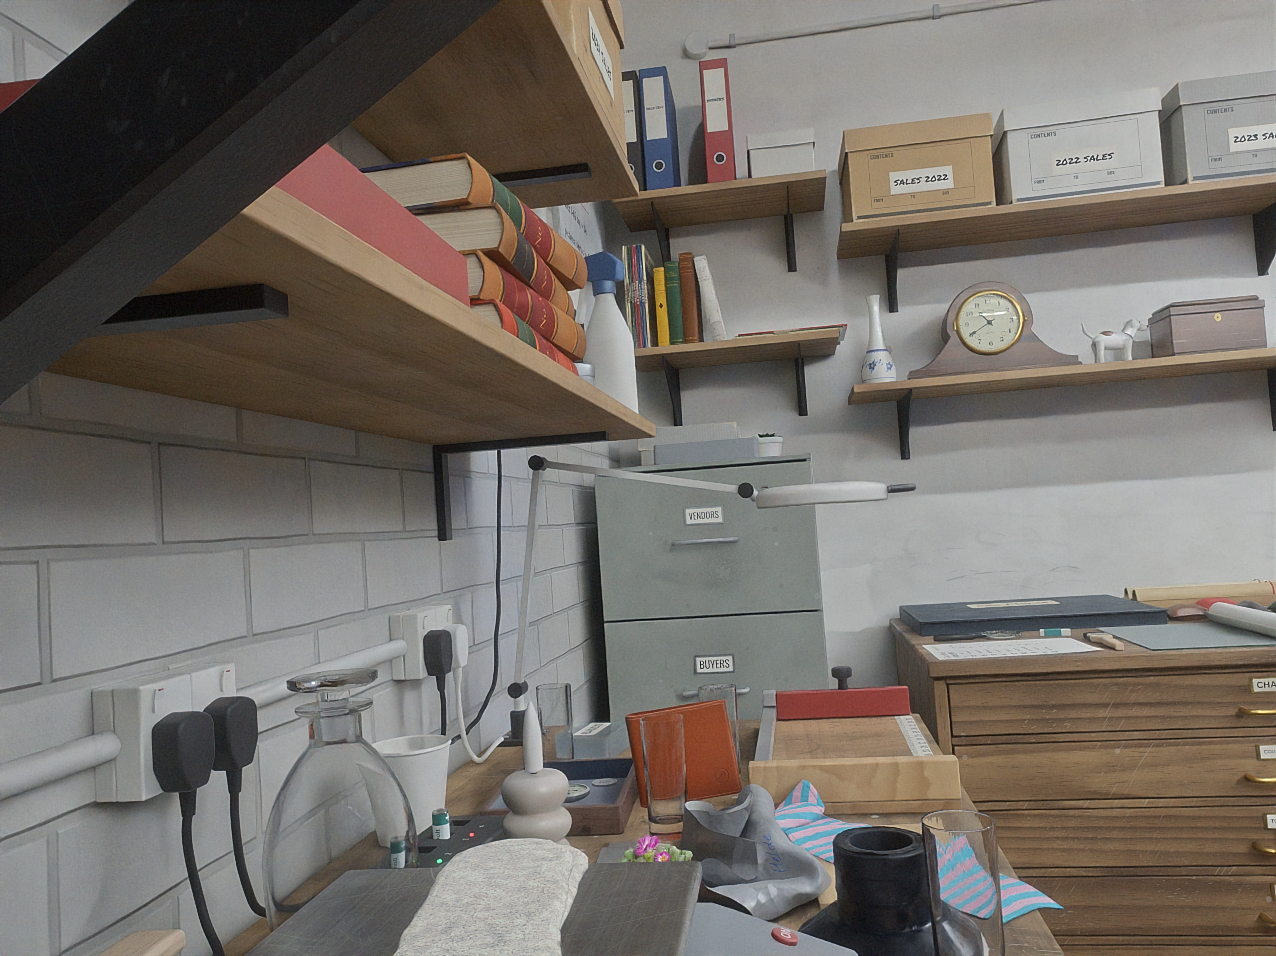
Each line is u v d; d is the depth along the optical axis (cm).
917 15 273.1
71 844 65.9
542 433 130.3
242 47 15.7
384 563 117.9
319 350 65.2
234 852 75.5
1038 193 243.7
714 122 255.2
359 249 48.1
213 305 48.2
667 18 285.5
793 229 277.7
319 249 43.9
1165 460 261.5
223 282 47.3
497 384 85.1
